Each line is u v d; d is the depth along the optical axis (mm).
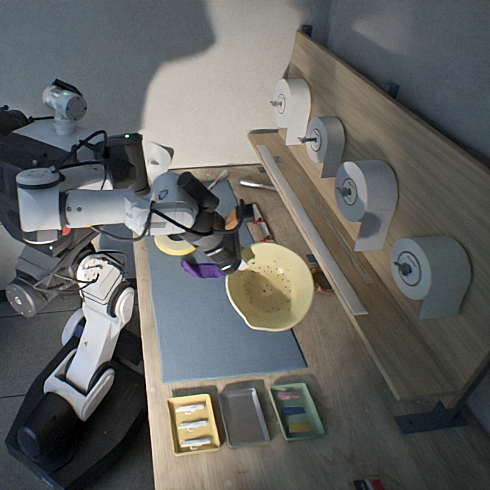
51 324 2202
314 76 1501
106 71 1668
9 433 1605
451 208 916
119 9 1544
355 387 1112
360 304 1108
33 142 1064
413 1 1187
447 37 1075
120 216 791
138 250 1519
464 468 960
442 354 969
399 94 1270
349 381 1126
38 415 1477
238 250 912
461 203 888
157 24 1591
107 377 1632
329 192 1446
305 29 1591
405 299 1086
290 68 1700
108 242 2176
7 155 1002
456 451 989
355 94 1253
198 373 1138
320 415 1053
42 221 772
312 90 1523
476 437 1014
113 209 784
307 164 1601
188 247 1496
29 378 1961
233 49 1682
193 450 981
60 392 1561
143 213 768
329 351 1198
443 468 960
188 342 1215
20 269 1204
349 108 1290
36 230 787
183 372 1140
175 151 1917
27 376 1969
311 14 1642
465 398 962
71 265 1257
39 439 1428
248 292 983
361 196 1092
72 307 2291
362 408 1068
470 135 1024
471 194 861
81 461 1530
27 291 1147
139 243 1548
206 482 932
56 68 1636
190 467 956
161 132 1853
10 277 2228
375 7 1358
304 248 1536
